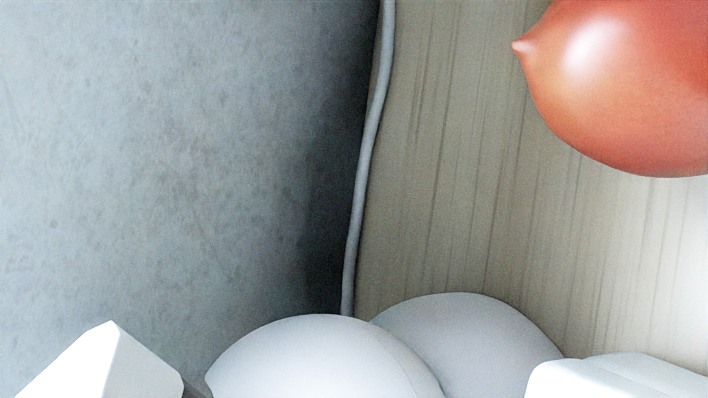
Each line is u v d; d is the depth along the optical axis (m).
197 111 0.483
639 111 0.385
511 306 0.480
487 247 0.486
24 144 0.433
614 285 0.458
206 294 0.499
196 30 0.478
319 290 0.544
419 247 0.502
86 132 0.449
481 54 0.487
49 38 0.434
